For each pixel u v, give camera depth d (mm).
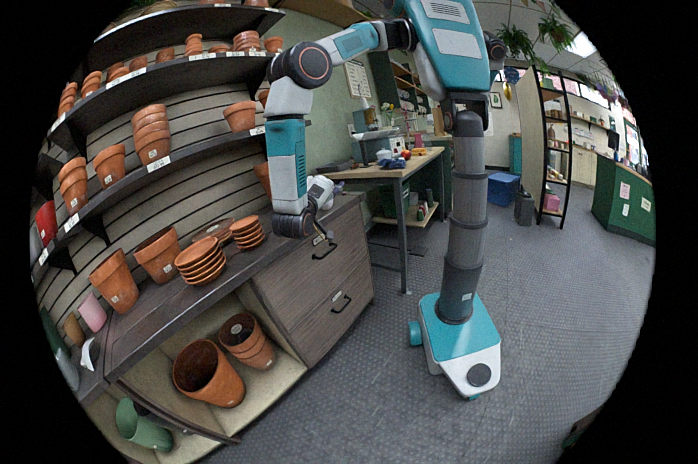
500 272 1116
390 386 708
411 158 1148
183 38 354
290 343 685
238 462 336
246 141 722
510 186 1851
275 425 572
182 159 468
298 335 689
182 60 316
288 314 641
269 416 616
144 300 397
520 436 201
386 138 1135
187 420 298
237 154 844
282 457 411
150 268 435
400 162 888
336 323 874
